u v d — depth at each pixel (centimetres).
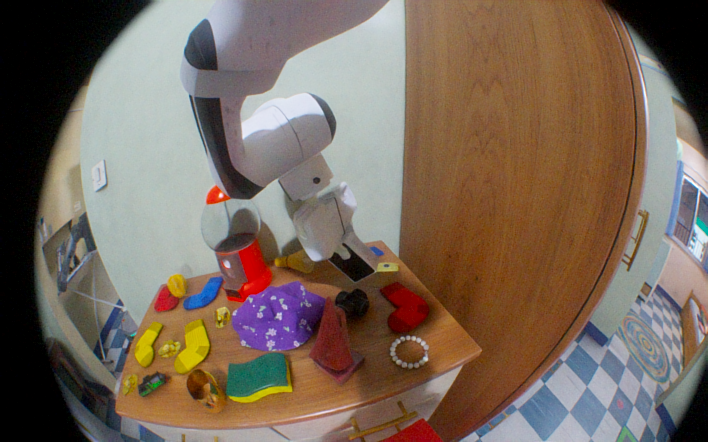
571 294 23.0
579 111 14.6
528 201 28.1
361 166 59.5
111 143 18.8
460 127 37.1
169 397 20.0
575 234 21.4
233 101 9.8
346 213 42.8
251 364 28.6
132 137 23.9
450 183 45.2
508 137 27.8
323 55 38.2
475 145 35.2
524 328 32.4
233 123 12.1
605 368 86.4
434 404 48.5
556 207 23.6
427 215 56.8
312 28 6.5
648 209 58.6
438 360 33.7
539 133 22.2
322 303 43.4
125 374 18.0
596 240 18.3
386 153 60.1
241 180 20.2
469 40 24.3
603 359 94.0
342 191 43.2
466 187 40.9
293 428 28.5
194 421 18.5
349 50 39.5
